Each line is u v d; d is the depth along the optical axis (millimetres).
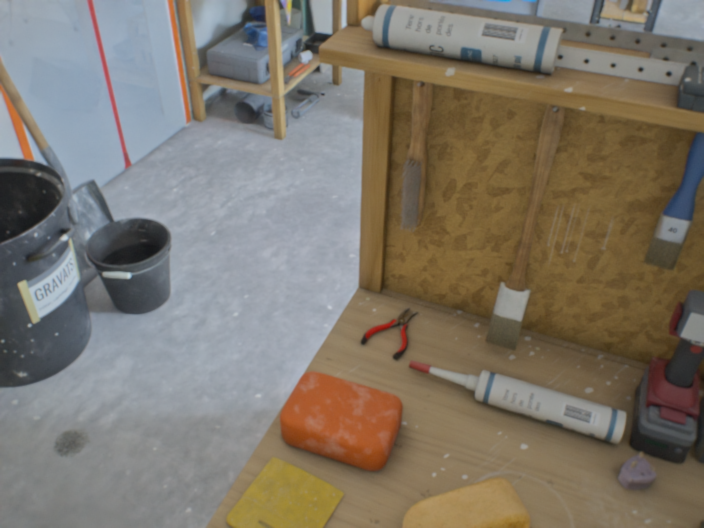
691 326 875
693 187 860
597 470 954
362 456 925
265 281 2461
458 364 1110
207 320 2298
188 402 2021
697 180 852
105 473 1828
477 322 1188
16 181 2081
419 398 1053
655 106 704
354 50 814
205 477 1821
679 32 4506
